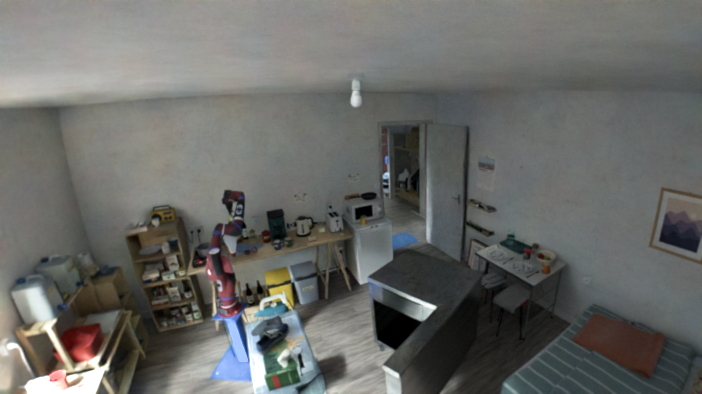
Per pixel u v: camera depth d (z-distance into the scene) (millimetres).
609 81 1528
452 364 2134
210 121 2790
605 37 578
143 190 2501
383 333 2591
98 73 745
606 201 2455
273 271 3169
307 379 1403
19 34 294
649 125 2067
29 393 958
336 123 3623
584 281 2669
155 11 350
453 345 2083
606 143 2395
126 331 2039
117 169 2325
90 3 272
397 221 5759
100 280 1920
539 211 3105
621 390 1566
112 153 2276
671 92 1891
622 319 2266
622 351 1860
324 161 3626
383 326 2644
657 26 452
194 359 2230
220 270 2084
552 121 2832
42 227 1580
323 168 3635
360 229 3459
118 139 2291
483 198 3836
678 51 619
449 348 2020
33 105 1439
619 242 2380
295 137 3361
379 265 3715
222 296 2105
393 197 7176
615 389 1582
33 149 1566
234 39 585
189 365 2153
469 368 2379
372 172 4050
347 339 2712
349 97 3653
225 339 2538
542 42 683
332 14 473
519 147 3233
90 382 1170
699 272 1828
